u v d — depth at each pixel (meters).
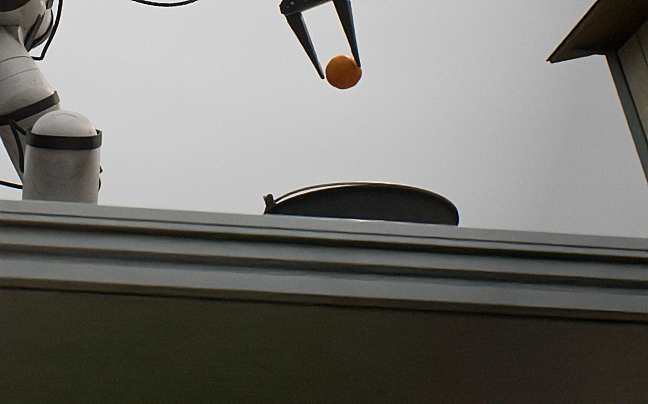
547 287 0.809
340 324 0.977
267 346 1.045
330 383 1.164
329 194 1.366
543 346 1.021
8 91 1.512
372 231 0.802
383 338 1.012
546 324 0.819
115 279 0.767
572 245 0.811
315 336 1.012
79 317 0.979
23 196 1.418
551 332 0.981
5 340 1.051
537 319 0.811
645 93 2.360
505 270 0.803
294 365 1.104
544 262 0.811
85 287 0.771
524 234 0.813
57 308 0.957
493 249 0.804
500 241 0.808
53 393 1.237
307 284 0.780
